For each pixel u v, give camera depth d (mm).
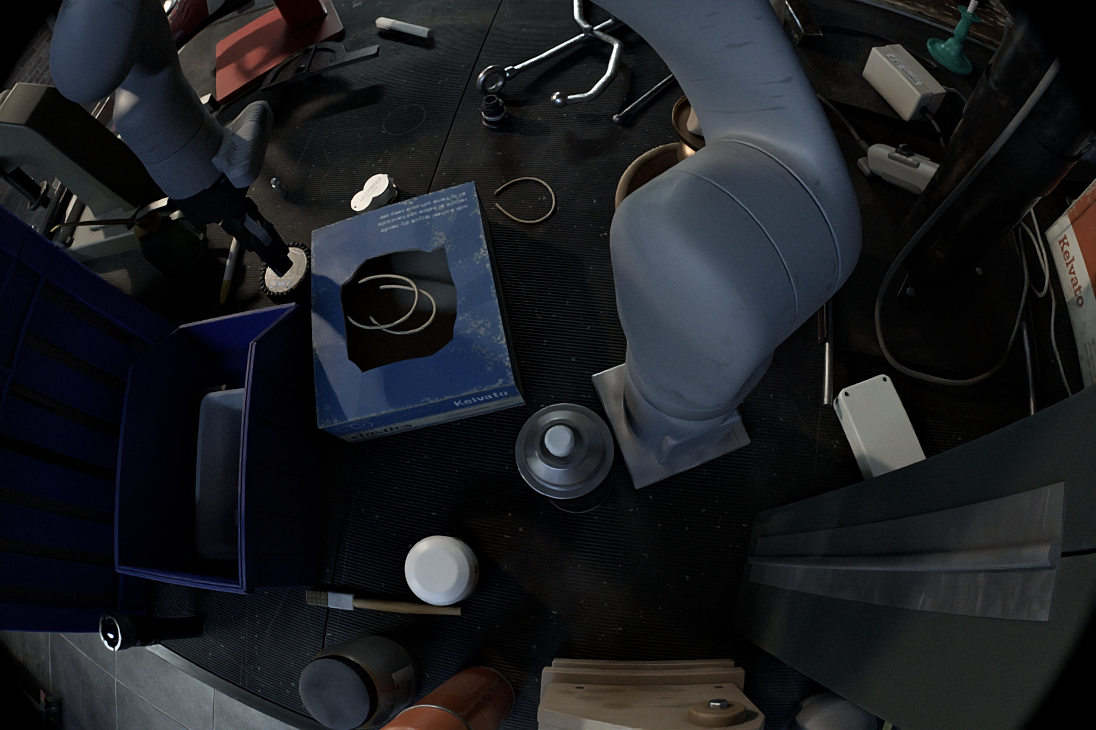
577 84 664
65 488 390
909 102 558
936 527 159
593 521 485
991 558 113
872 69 595
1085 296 427
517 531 490
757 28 157
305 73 709
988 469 134
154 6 238
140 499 438
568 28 713
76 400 408
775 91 175
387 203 627
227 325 541
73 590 383
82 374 415
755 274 185
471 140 650
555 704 325
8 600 287
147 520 443
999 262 491
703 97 211
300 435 502
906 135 566
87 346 420
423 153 654
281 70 738
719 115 214
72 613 369
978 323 473
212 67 848
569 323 550
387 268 597
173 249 605
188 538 504
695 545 465
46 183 621
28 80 2268
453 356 475
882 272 508
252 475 407
